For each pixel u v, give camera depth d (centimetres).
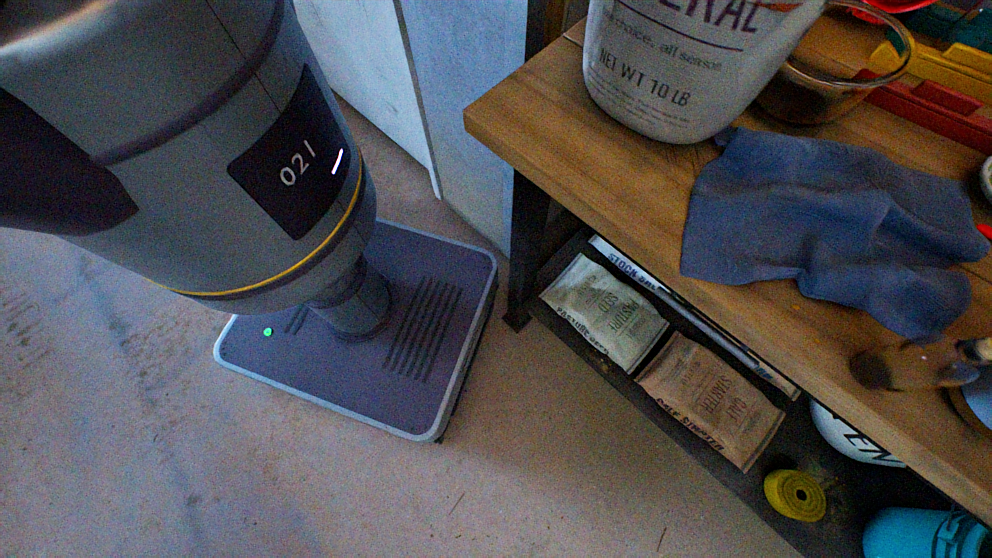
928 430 34.9
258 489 114.6
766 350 40.0
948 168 45.8
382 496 113.0
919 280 36.9
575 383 124.5
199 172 34.9
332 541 108.9
